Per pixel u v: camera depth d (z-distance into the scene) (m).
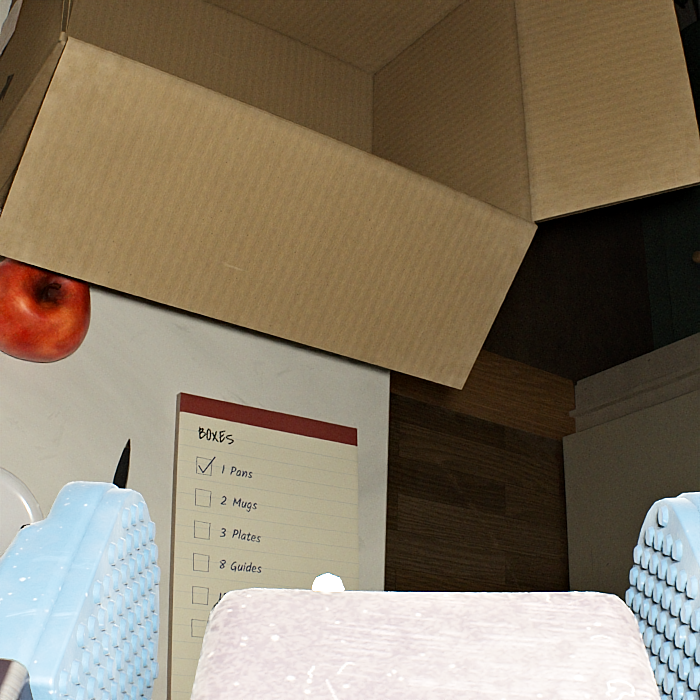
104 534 0.128
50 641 0.108
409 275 0.648
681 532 0.132
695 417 1.746
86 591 0.118
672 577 0.133
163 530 0.664
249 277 0.601
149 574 0.151
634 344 2.273
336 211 0.608
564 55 0.716
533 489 1.938
